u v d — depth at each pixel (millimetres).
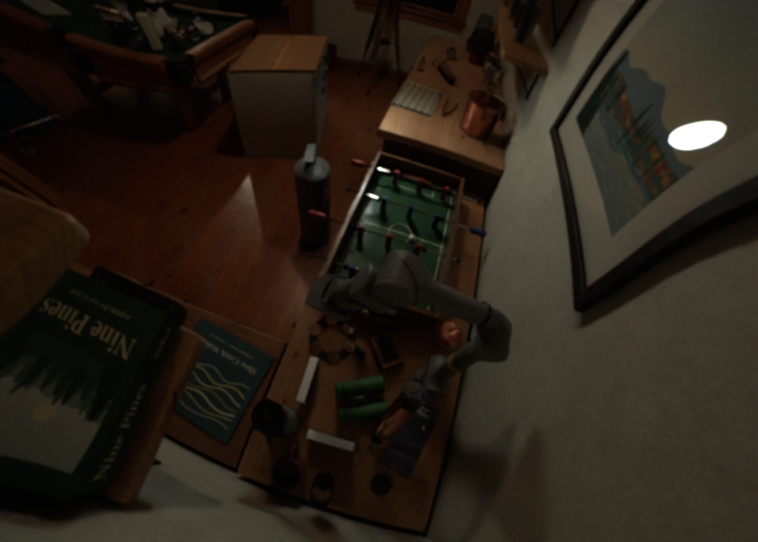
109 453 309
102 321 371
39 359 330
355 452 813
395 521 731
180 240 1896
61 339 347
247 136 2155
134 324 378
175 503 407
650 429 262
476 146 1264
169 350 424
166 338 404
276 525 506
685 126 307
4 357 326
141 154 2263
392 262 446
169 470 545
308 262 1936
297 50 1862
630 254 356
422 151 1265
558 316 545
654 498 235
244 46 2221
